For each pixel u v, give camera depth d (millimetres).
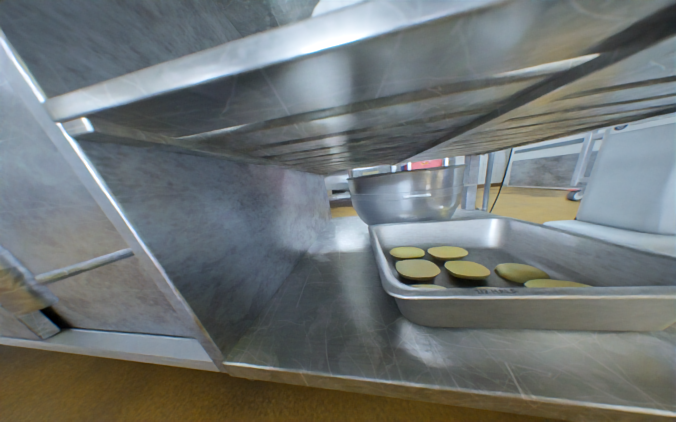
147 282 198
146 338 238
